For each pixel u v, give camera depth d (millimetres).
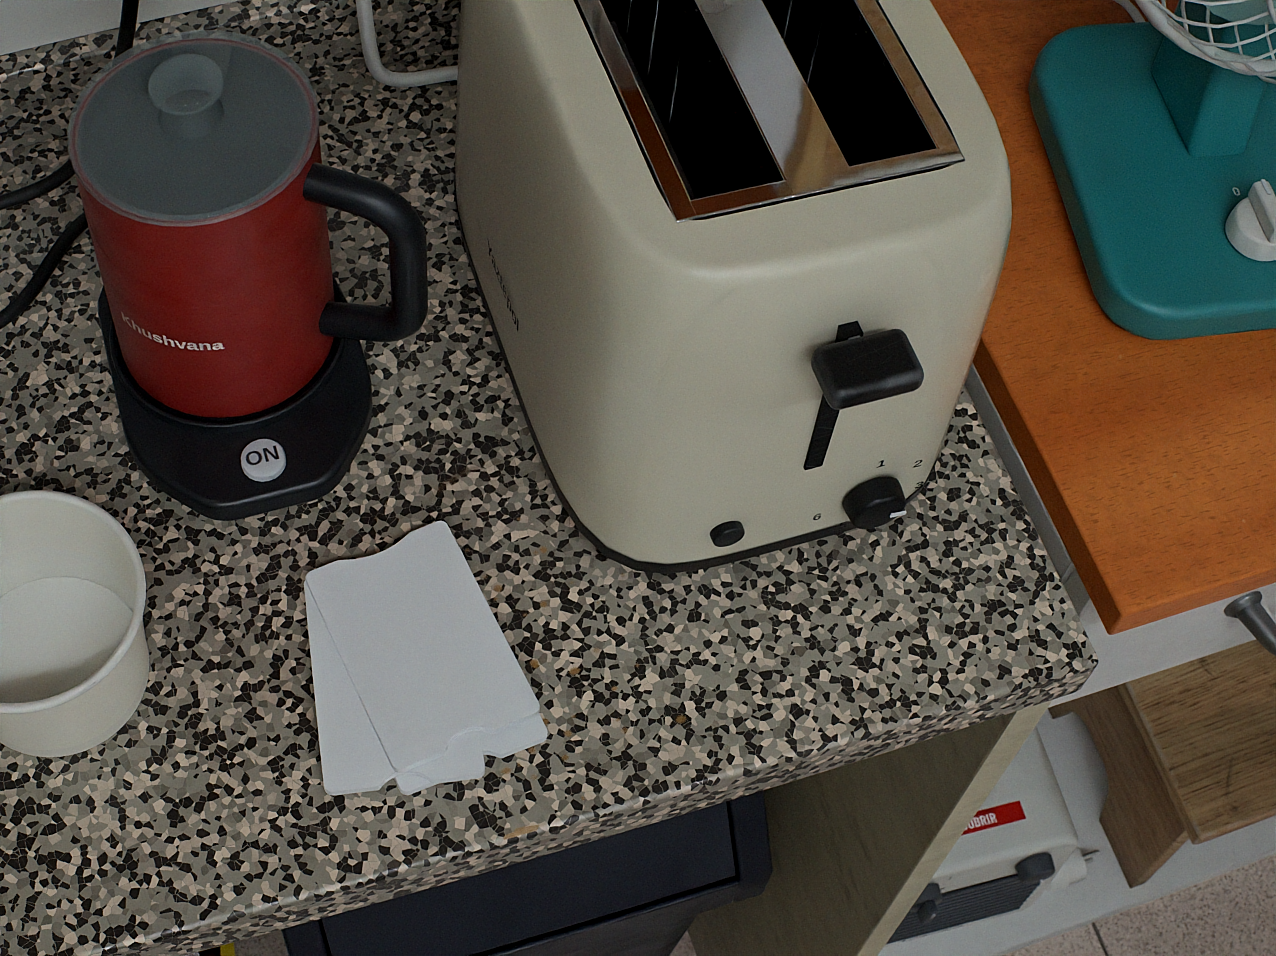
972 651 730
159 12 796
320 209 681
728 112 637
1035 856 1416
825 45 684
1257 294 835
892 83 635
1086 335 851
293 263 675
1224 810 1420
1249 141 884
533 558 736
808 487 699
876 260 597
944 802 895
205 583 718
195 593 716
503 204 698
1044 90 891
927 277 610
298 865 664
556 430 709
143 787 673
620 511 696
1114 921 1615
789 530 725
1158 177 865
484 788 685
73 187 811
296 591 720
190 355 694
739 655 721
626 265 593
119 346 751
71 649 690
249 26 808
